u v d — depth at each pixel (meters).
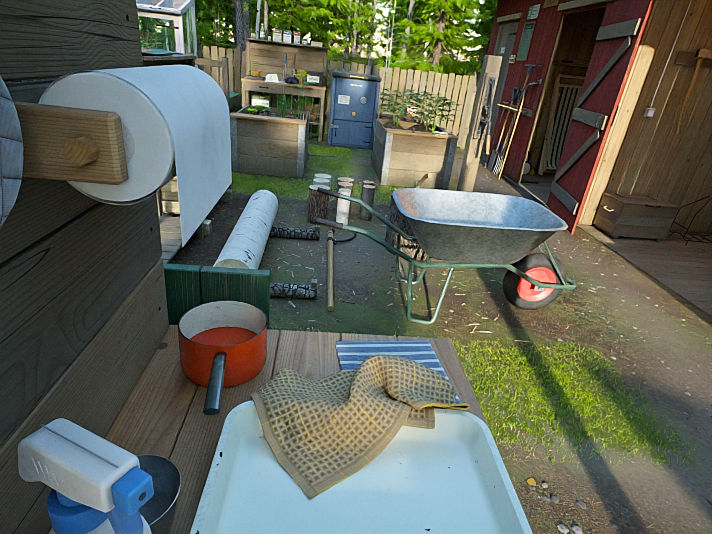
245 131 4.858
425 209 2.724
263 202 3.203
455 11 13.964
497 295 2.925
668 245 4.236
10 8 0.337
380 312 2.574
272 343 0.741
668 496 1.625
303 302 2.585
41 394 0.404
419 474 0.532
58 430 0.273
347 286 2.821
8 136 0.277
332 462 0.531
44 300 0.397
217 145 0.498
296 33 6.995
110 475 0.246
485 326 2.553
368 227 3.856
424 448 0.569
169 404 0.596
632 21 3.577
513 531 0.455
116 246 0.530
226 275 0.760
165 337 0.727
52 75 0.390
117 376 0.558
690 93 4.061
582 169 4.148
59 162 0.323
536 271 2.662
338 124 6.989
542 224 2.503
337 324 2.410
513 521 0.458
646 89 4.021
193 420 0.576
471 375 2.129
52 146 0.318
